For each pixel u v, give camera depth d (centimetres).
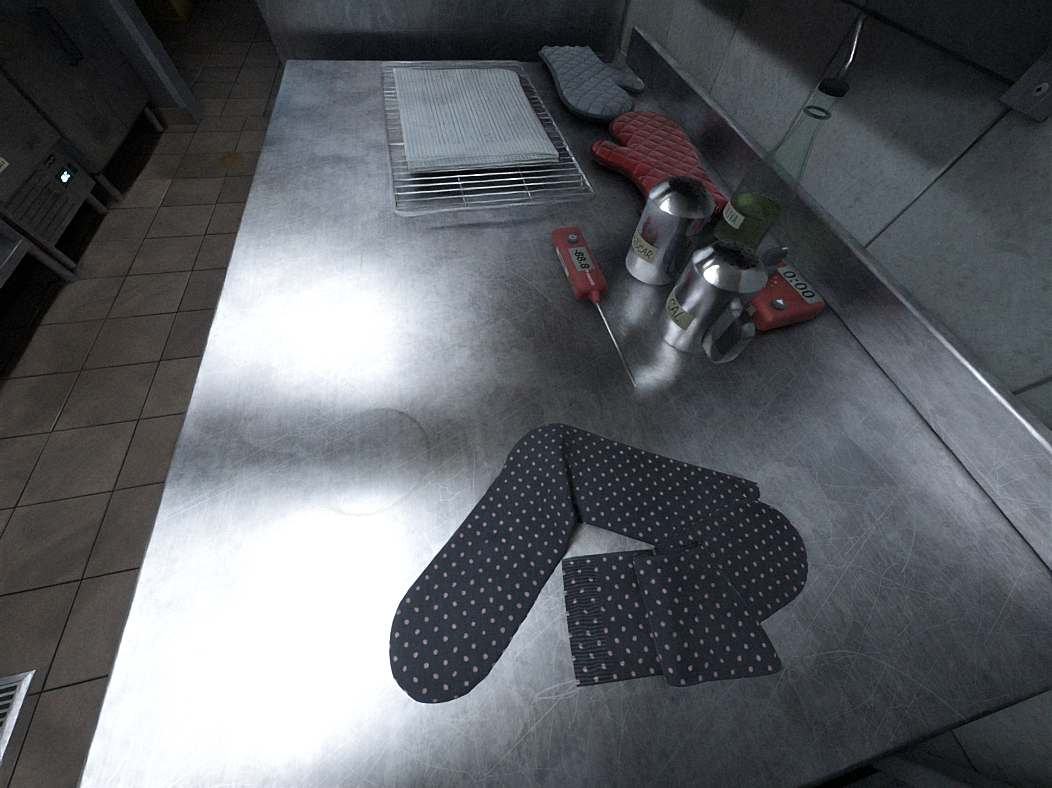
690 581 25.2
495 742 21.4
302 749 20.6
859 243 40.0
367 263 41.0
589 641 24.1
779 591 26.5
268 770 20.1
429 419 31.8
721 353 38.2
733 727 22.6
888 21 35.9
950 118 32.5
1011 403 30.0
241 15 308.8
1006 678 25.1
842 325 41.8
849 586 27.4
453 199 48.5
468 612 24.4
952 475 32.9
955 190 32.9
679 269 41.8
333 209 45.5
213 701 21.4
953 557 29.1
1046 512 28.7
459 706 22.1
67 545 101.5
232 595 24.1
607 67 69.1
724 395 35.5
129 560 100.9
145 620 23.1
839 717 23.3
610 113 60.9
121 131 177.4
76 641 91.1
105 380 128.0
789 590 26.7
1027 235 29.2
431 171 48.8
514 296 40.2
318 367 33.6
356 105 59.6
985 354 32.7
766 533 28.5
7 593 95.1
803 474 31.8
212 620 23.4
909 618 26.5
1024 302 29.9
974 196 31.8
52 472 111.1
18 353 130.7
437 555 26.1
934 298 35.5
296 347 34.5
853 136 40.2
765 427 34.0
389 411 31.9
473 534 27.0
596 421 32.9
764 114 50.5
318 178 48.6
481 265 42.3
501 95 58.9
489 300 39.6
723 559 27.2
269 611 23.8
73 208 153.3
